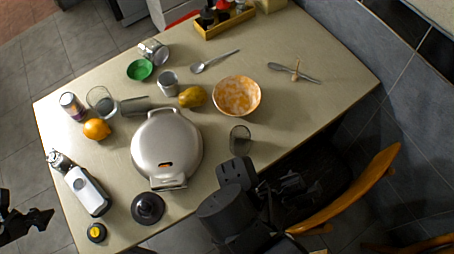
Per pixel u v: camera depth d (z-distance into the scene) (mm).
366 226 1313
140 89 1099
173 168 828
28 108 2138
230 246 292
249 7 1191
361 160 1279
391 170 743
